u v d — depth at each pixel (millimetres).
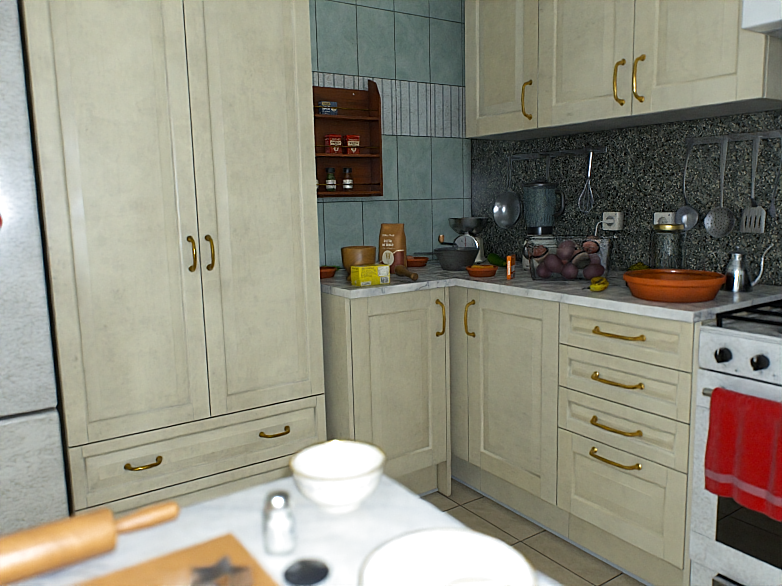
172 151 1967
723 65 1815
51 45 1755
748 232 2089
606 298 1897
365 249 2373
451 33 3079
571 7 2227
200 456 2117
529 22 2391
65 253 1826
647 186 2419
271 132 2136
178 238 2005
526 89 2436
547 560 2125
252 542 833
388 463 2409
